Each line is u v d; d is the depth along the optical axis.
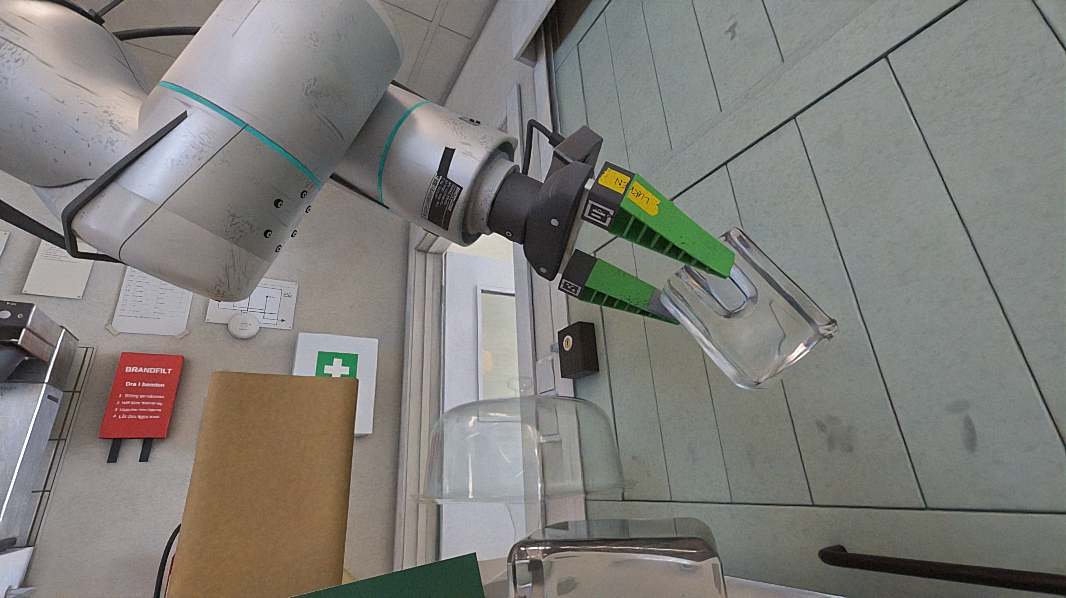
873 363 0.423
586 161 0.389
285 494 0.303
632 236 0.322
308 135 0.270
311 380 0.335
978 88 0.384
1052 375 0.326
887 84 0.446
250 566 0.282
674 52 0.750
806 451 0.464
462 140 0.338
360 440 1.865
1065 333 0.323
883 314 0.422
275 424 0.314
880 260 0.430
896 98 0.437
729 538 0.519
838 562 0.386
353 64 0.279
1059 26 0.347
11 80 0.228
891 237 0.425
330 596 0.254
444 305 2.065
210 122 0.240
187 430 1.599
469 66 1.809
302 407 0.326
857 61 0.469
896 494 0.394
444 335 2.006
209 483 0.284
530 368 1.033
